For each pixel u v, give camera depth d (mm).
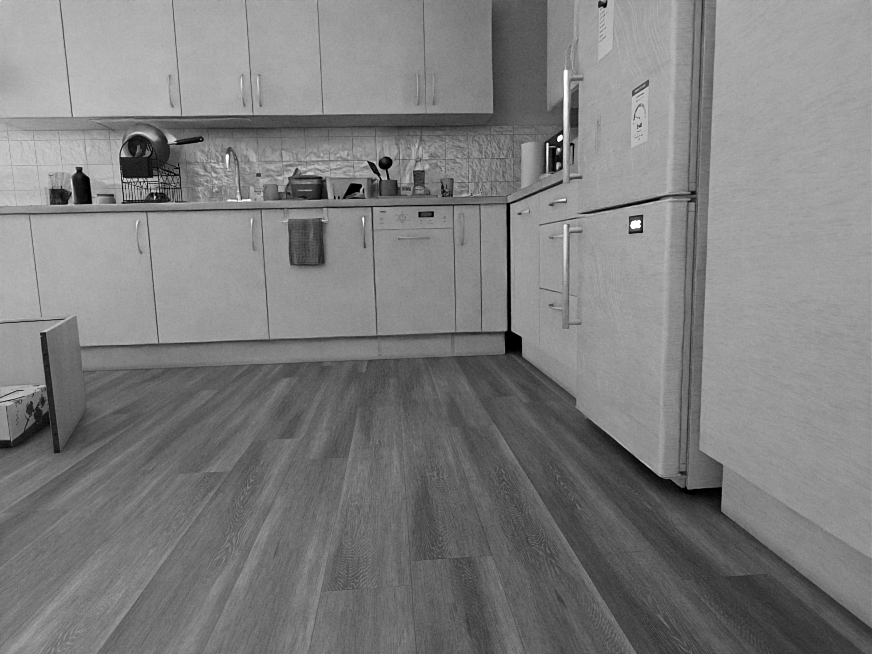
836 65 817
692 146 1201
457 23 3140
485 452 1656
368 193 3267
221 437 1860
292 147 3459
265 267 2979
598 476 1460
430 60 3155
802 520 1000
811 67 864
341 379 2676
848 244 807
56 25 2990
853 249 798
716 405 1153
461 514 1270
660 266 1249
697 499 1313
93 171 3391
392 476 1497
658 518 1227
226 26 3053
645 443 1357
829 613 898
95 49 3020
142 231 2908
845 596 909
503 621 900
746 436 1058
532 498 1342
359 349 3145
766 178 976
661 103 1217
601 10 1527
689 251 1231
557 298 2229
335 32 3099
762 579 994
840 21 807
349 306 3039
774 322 969
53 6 2977
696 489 1350
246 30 3063
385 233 3003
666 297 1235
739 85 1041
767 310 986
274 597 980
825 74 838
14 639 889
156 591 1007
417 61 3151
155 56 3046
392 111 3176
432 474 1503
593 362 1689
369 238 3000
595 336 1665
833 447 848
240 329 3012
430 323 3085
